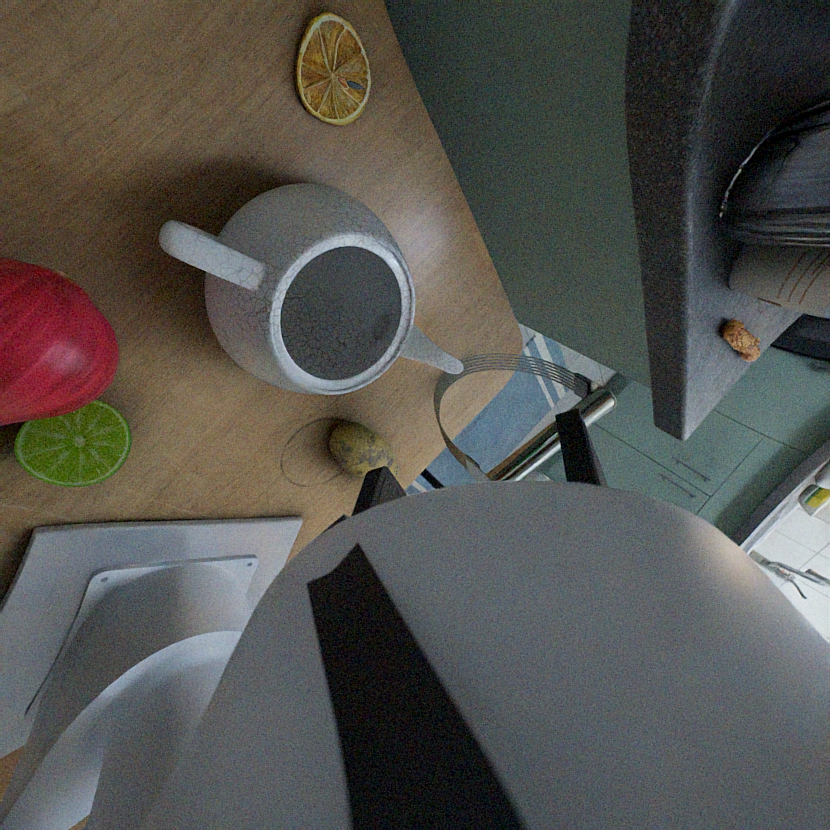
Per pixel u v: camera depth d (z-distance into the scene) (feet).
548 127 1.016
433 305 1.270
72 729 0.932
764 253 1.006
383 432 1.417
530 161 1.156
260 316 0.731
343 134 0.898
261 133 0.814
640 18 0.678
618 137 0.897
